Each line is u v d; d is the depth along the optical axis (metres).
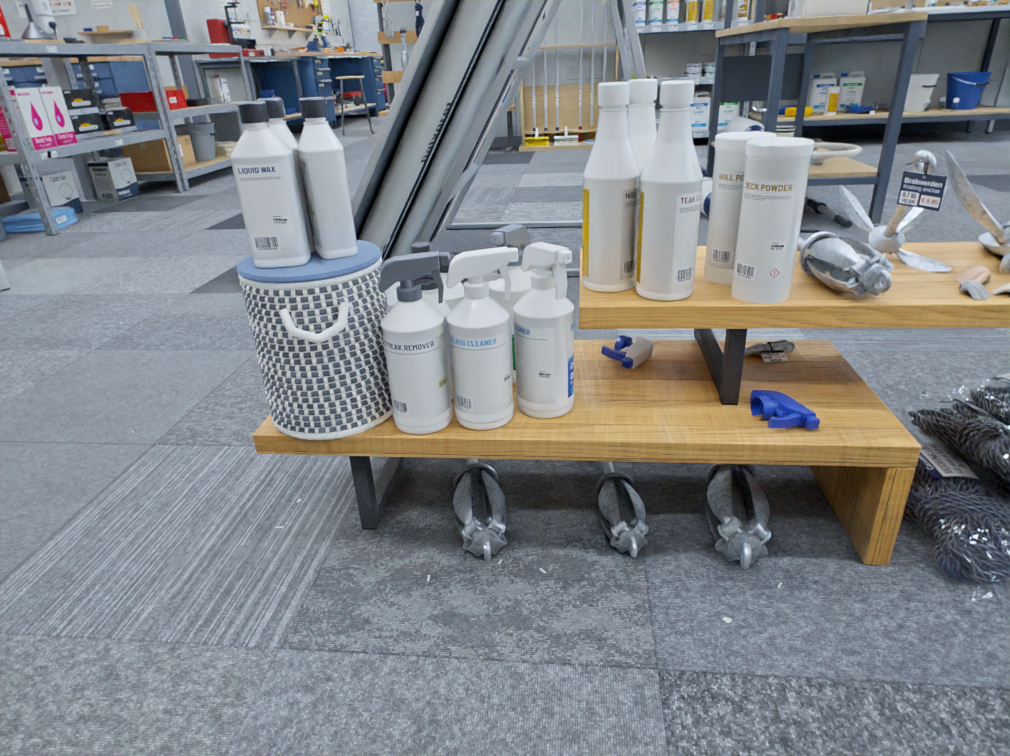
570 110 5.663
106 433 1.426
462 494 1.043
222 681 0.830
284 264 0.875
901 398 1.416
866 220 1.080
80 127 3.679
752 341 1.207
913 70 5.293
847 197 1.079
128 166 4.214
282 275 0.847
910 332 1.735
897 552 0.988
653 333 1.805
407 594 0.953
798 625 0.871
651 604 0.916
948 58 5.231
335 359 0.901
